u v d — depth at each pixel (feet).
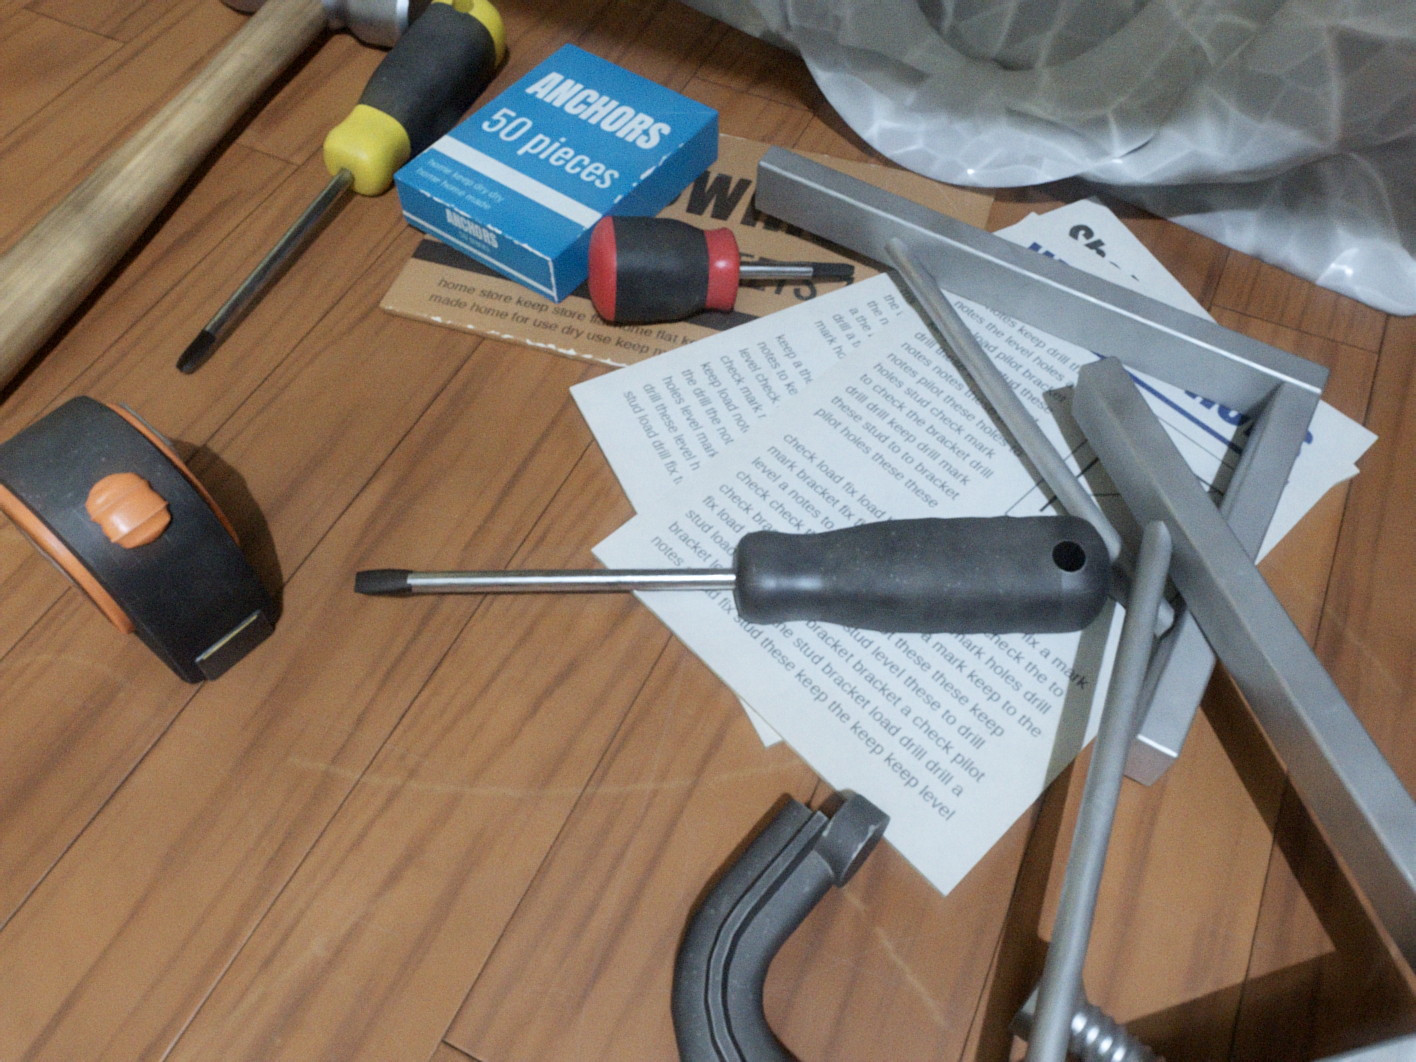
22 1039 0.943
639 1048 0.936
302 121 1.598
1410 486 1.251
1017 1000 0.958
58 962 0.976
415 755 1.077
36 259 1.329
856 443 1.246
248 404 1.315
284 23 1.605
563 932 0.987
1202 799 1.055
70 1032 0.946
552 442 1.285
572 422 1.301
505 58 1.680
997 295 1.330
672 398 1.282
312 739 1.086
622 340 1.353
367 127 1.469
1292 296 1.411
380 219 1.488
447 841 1.032
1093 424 1.162
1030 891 1.007
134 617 1.014
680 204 1.486
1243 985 0.966
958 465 1.234
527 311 1.379
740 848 1.027
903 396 1.282
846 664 1.108
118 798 1.055
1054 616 1.060
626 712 1.102
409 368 1.346
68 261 1.344
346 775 1.066
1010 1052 0.936
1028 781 1.051
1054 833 1.036
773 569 1.072
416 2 1.624
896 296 1.370
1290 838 1.034
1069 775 1.066
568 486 1.251
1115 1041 0.878
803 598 1.072
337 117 1.603
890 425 1.260
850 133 1.587
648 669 1.127
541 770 1.068
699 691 1.113
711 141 1.497
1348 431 1.270
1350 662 1.133
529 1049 0.936
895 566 1.061
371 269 1.437
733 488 1.211
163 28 1.715
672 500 1.202
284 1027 0.947
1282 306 1.401
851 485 1.217
